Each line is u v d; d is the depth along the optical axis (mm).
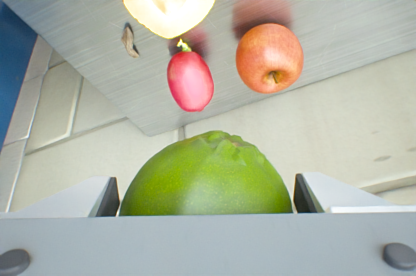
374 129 385
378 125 385
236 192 116
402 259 69
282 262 71
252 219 83
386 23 375
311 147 406
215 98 456
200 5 307
